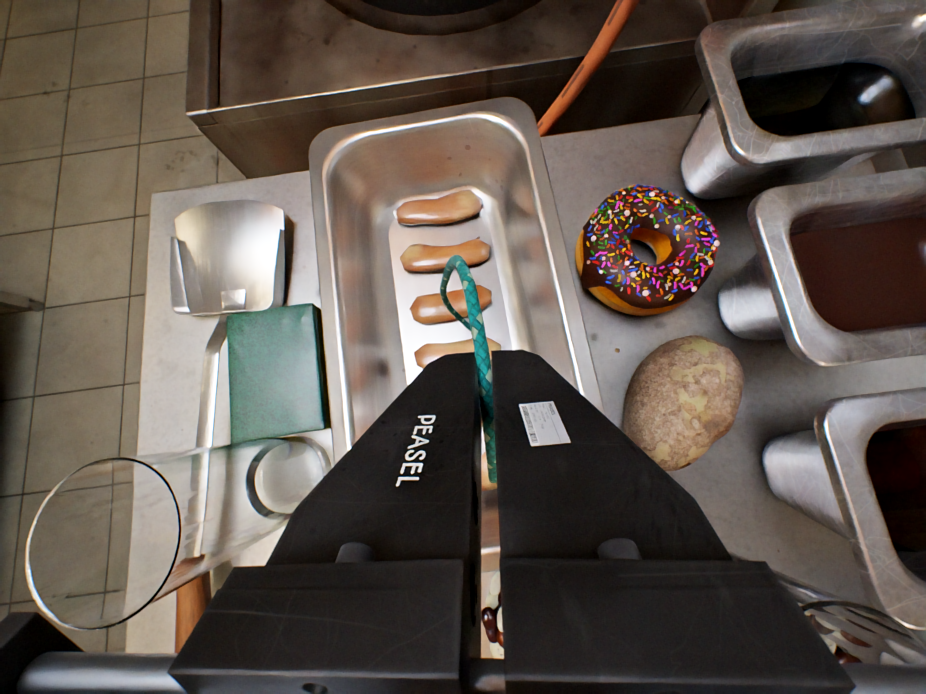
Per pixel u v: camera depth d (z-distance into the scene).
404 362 0.300
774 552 0.261
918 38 0.241
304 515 0.066
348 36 0.472
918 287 0.225
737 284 0.258
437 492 0.068
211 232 0.315
